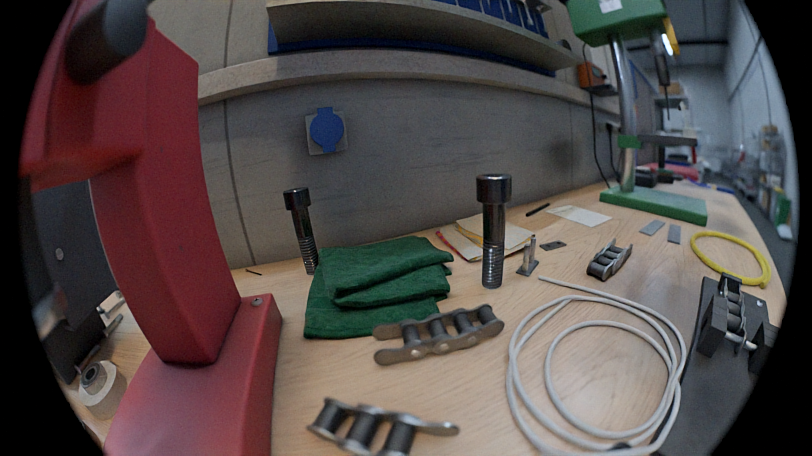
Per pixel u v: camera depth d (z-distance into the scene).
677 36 2.924
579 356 0.130
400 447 0.082
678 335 0.085
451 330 0.199
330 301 0.220
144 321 0.078
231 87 0.270
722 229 0.167
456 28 0.344
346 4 0.241
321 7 0.235
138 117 0.064
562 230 0.382
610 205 0.472
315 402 0.124
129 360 0.084
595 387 0.096
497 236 0.235
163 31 0.191
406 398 0.131
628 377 0.087
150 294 0.081
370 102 0.400
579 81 0.631
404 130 0.434
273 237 0.379
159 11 0.164
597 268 0.218
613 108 0.709
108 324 0.108
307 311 0.226
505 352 0.160
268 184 0.360
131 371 0.074
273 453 0.073
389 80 0.403
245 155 0.334
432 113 0.449
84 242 0.077
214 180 0.318
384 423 0.110
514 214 0.516
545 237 0.367
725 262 0.104
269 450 0.073
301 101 0.354
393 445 0.083
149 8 0.143
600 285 0.206
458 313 0.197
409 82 0.418
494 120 0.509
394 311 0.226
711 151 4.384
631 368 0.093
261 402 0.101
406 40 0.386
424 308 0.227
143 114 0.068
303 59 0.306
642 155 1.100
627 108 0.418
